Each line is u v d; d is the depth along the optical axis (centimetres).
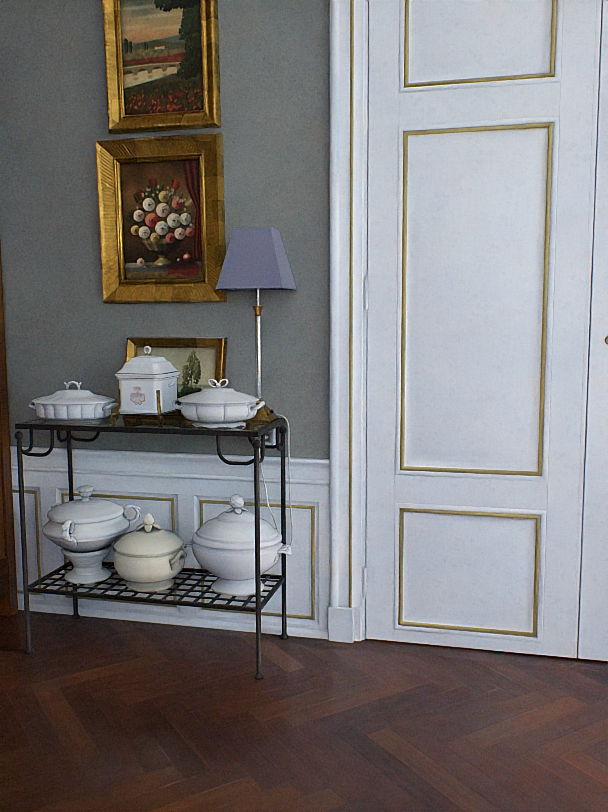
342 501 273.8
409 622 275.8
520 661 262.5
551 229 249.7
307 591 283.0
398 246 261.6
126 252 283.4
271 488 280.8
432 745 211.4
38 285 295.1
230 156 272.0
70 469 294.6
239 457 281.0
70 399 261.8
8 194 293.8
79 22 279.5
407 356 266.1
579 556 259.3
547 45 244.9
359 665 260.0
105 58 273.9
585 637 261.8
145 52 273.0
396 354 266.0
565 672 254.3
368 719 225.2
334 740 214.1
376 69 257.2
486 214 254.4
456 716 226.7
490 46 248.4
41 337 297.3
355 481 272.9
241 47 266.8
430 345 263.4
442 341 262.3
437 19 251.3
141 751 209.1
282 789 192.0
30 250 294.2
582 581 260.0
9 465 301.4
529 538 263.3
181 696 239.3
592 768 200.4
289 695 239.6
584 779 195.7
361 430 271.1
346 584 276.9
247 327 277.5
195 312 281.5
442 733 217.5
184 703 234.9
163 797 189.0
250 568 254.4
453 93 252.4
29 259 294.8
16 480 305.4
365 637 281.8
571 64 243.2
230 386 281.5
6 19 286.0
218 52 267.4
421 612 274.7
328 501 276.3
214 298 274.6
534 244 252.3
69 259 290.9
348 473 272.2
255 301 275.7
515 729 219.4
